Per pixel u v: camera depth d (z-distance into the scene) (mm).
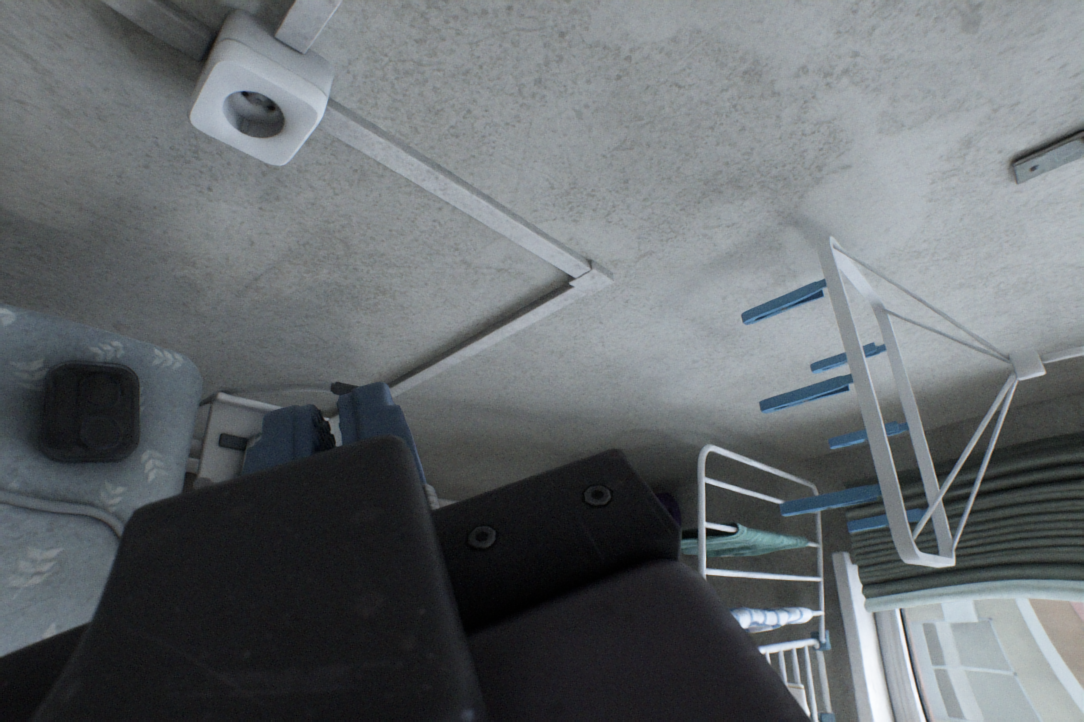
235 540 52
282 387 427
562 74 392
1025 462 982
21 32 355
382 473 58
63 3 337
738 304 683
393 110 414
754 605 1341
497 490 85
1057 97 419
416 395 910
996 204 521
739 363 838
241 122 373
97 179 454
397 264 586
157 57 359
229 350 747
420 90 399
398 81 391
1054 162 467
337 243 552
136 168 446
